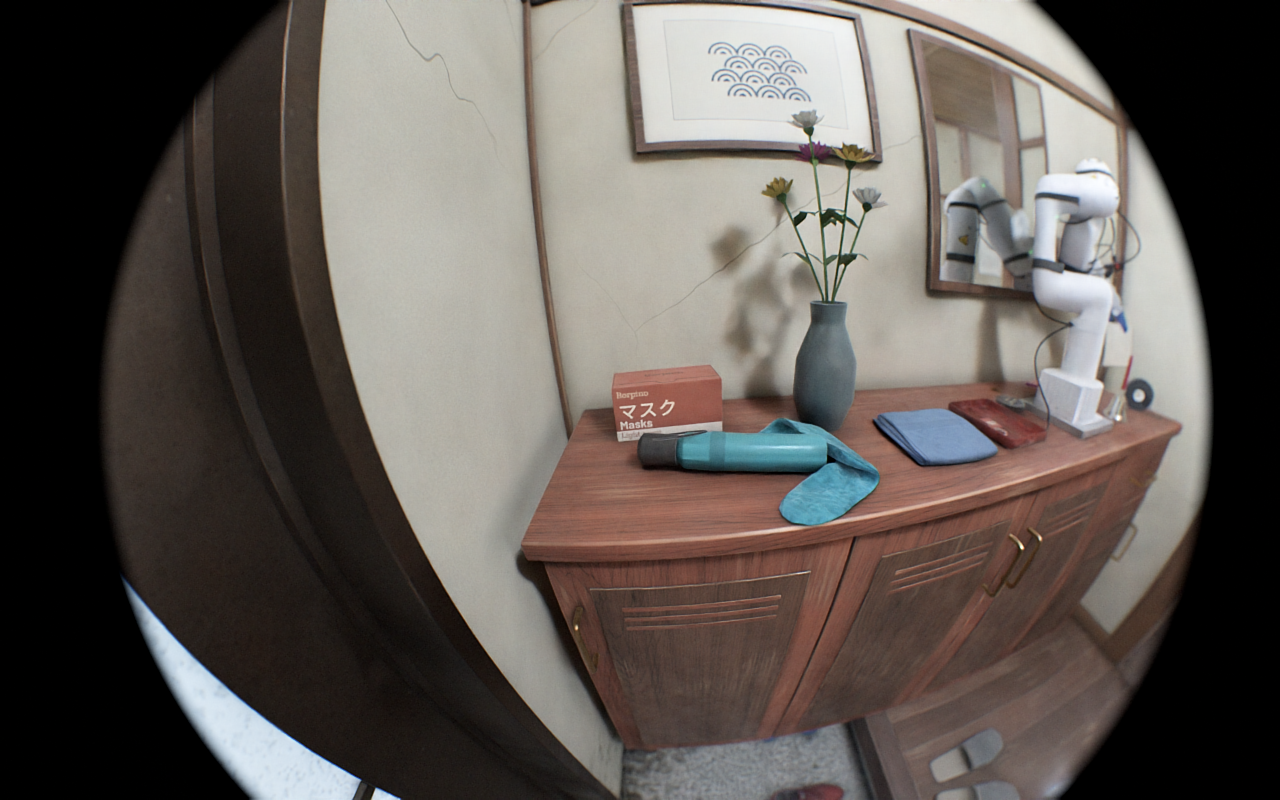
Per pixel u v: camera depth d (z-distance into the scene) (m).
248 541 0.141
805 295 0.625
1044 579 0.459
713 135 0.508
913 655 0.509
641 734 0.610
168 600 0.072
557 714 0.448
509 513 0.427
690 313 0.643
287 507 0.171
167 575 0.076
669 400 0.544
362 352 0.201
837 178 0.534
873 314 0.633
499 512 0.400
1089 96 0.317
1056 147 0.419
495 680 0.286
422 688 0.264
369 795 0.153
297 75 0.086
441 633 0.232
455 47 0.245
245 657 0.111
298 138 0.104
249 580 0.134
